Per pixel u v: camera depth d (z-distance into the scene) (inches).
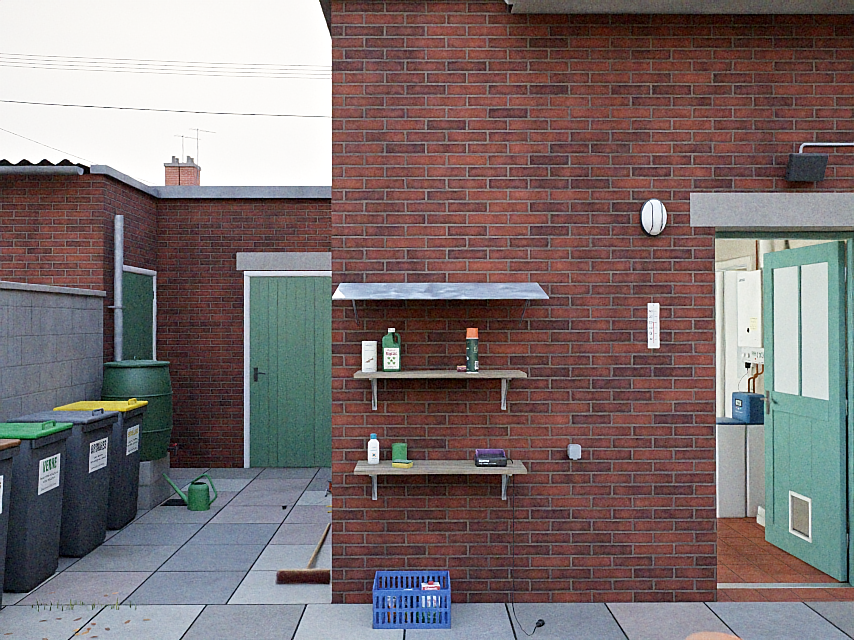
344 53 165.13
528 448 164.56
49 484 177.78
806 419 190.96
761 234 174.06
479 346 164.70
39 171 253.30
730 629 150.02
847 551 185.17
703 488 164.76
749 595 168.70
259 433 317.26
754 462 235.48
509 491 164.43
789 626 151.16
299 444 317.34
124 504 224.20
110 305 270.39
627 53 165.61
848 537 176.59
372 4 165.29
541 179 165.18
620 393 164.84
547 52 165.48
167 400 253.91
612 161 165.34
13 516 169.12
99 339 261.10
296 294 317.98
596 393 164.80
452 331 164.69
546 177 165.19
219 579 179.43
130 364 245.83
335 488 164.14
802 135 165.73
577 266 165.05
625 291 165.07
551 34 165.53
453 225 164.93
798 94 165.81
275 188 315.14
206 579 179.45
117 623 153.37
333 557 163.99
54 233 264.36
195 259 317.72
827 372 182.71
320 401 317.59
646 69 165.61
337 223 164.74
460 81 165.26
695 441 164.86
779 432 203.54
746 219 165.20
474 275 164.85
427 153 165.05
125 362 249.23
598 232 165.16
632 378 164.89
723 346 287.49
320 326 317.92
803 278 192.76
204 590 172.09
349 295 151.58
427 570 164.11
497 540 164.30
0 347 199.69
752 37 165.86
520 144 165.22
